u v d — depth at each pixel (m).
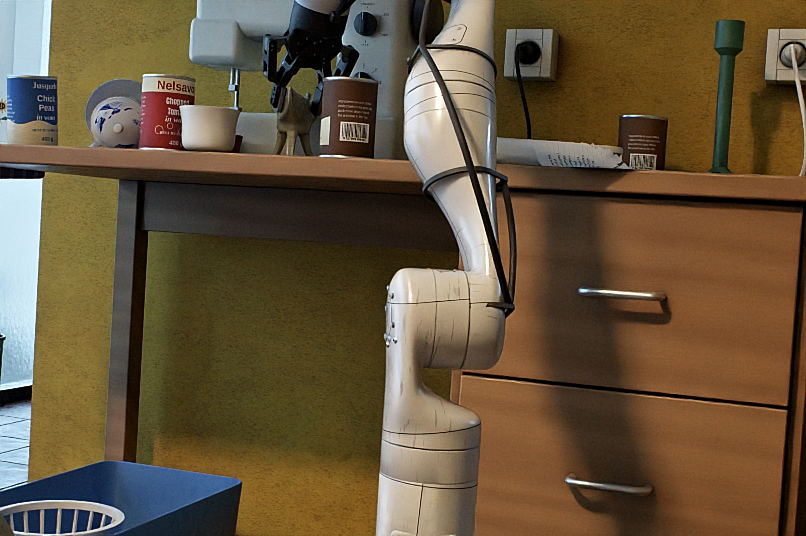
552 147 1.472
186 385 2.147
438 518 0.993
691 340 1.286
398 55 1.646
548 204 1.340
